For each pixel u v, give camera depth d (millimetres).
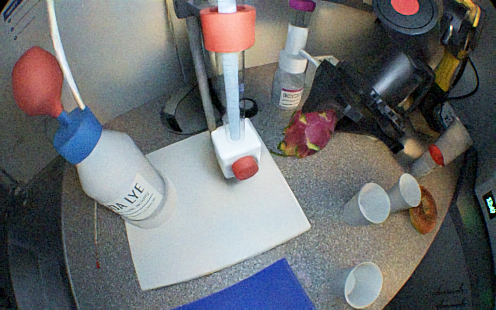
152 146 321
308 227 232
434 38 55
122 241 230
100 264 204
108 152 126
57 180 272
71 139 87
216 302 196
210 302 195
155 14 257
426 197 246
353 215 226
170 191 229
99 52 248
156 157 283
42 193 250
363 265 177
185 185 259
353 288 198
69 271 181
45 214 277
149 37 296
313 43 516
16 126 170
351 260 223
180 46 357
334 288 187
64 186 269
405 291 505
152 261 202
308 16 411
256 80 422
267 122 350
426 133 356
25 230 234
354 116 143
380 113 142
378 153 321
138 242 213
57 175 279
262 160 282
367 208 252
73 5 114
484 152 270
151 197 189
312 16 414
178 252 211
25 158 246
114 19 211
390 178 292
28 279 166
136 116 364
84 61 237
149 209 194
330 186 285
